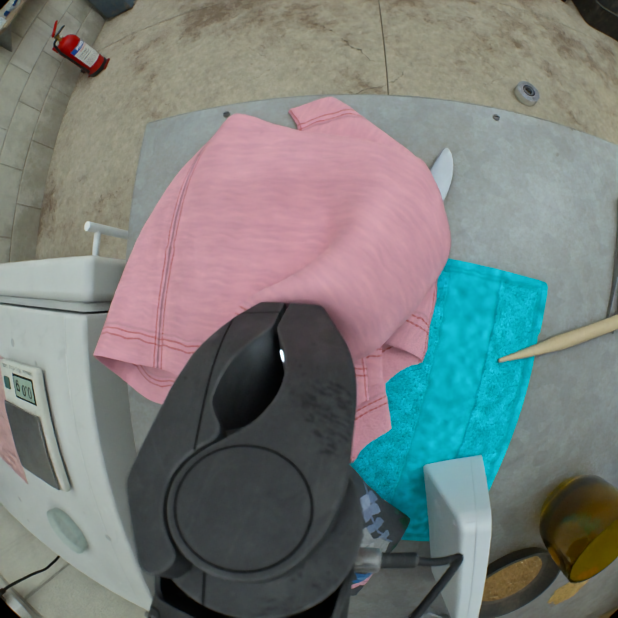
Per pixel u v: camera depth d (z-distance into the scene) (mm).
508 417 192
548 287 189
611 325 168
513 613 189
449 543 147
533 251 190
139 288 201
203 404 93
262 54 1088
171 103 1160
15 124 947
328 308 151
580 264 183
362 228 147
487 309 193
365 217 149
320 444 82
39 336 278
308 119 204
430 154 200
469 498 146
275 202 179
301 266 184
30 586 219
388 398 205
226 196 182
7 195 1042
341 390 97
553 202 185
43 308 300
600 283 180
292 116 211
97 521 280
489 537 121
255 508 67
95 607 263
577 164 179
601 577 165
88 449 271
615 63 773
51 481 262
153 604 53
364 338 162
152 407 240
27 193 1187
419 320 193
